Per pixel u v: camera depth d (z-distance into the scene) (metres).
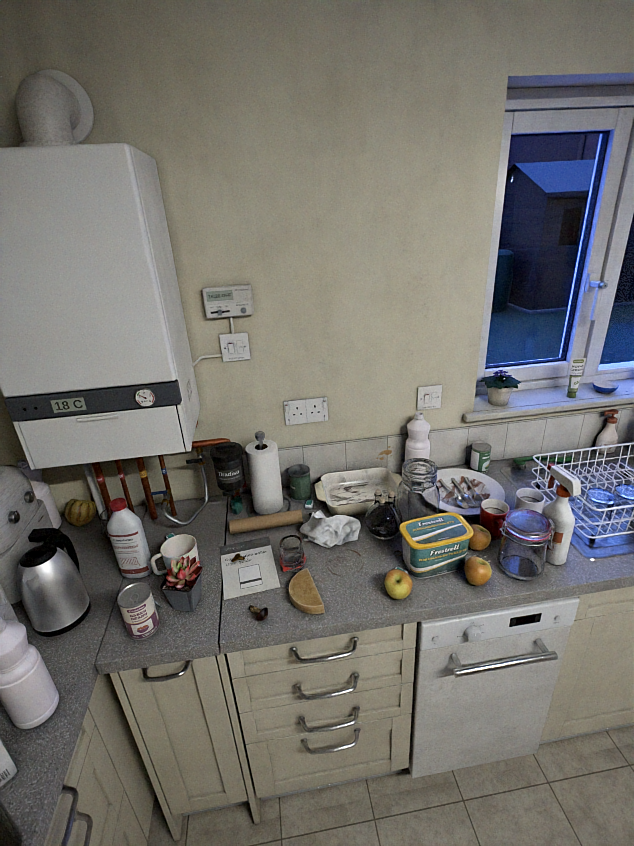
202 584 1.213
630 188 1.493
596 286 1.581
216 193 1.201
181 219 1.214
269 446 1.402
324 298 1.360
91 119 1.086
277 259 1.293
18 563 1.153
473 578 1.128
